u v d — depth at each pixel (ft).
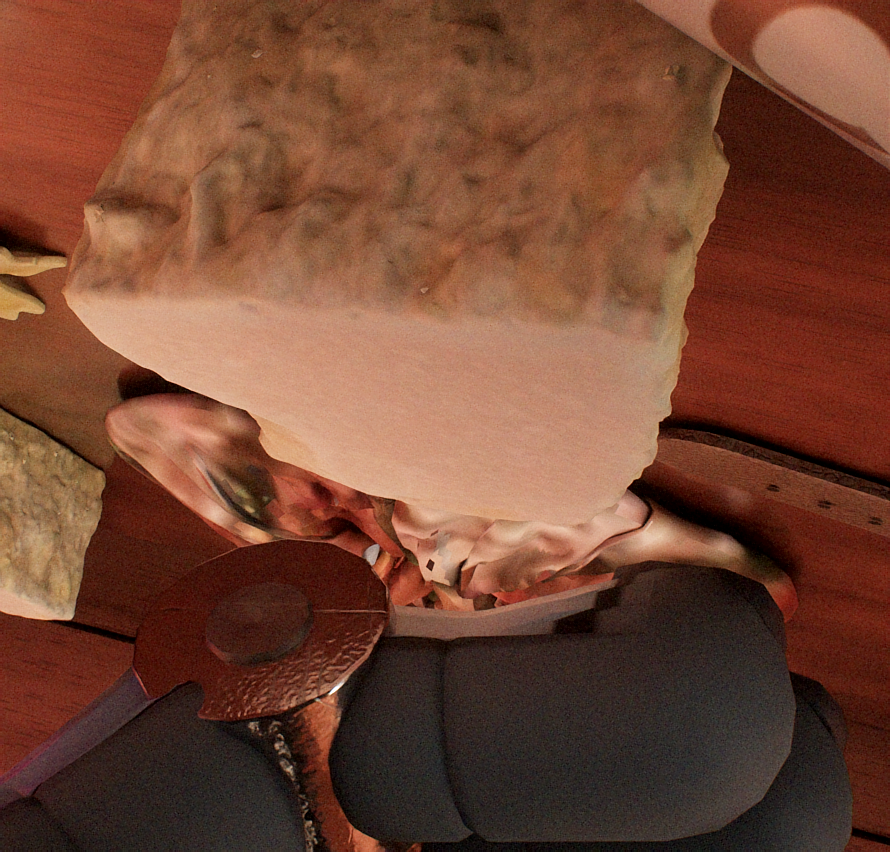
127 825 0.355
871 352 0.674
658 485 0.928
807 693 0.422
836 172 0.544
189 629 0.387
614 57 0.441
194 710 0.368
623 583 0.381
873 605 1.047
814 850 0.403
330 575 0.391
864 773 1.431
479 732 0.363
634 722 0.356
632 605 0.370
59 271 0.859
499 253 0.422
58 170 0.727
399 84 0.470
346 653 0.372
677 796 0.359
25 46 0.619
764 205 0.579
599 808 0.363
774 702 0.364
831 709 0.425
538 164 0.433
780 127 0.527
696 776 0.357
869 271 0.606
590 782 0.361
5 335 1.002
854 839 1.419
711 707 0.356
